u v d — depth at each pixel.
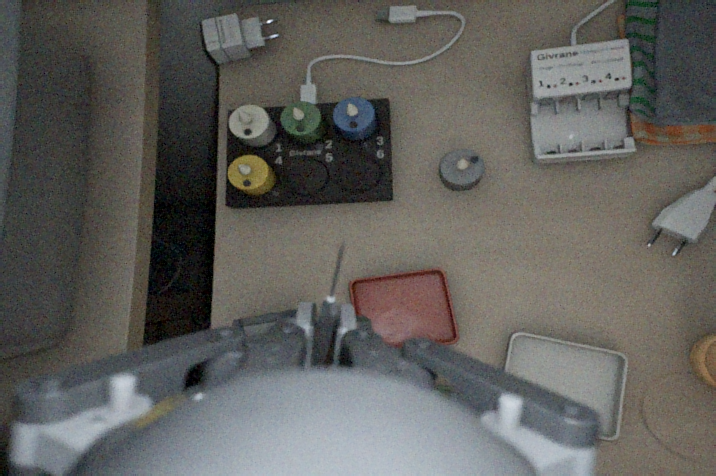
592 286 0.430
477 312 0.438
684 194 0.435
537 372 0.419
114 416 0.113
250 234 0.484
